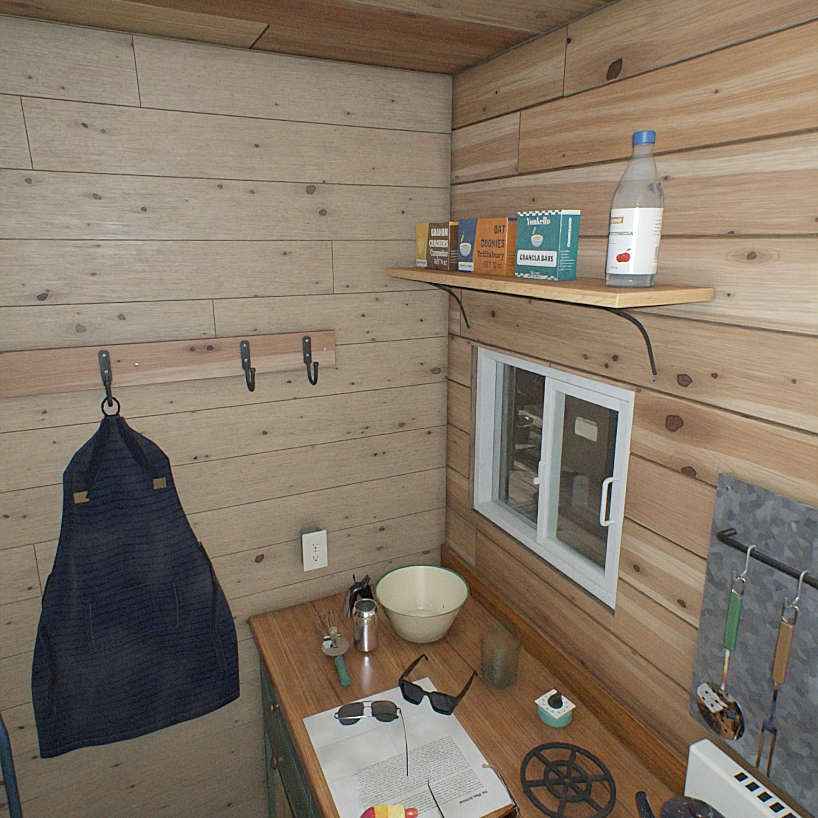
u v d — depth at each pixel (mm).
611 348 1249
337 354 1697
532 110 1383
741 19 940
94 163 1349
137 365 1459
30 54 1261
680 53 1037
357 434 1782
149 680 1619
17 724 1557
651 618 1242
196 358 1516
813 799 973
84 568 1447
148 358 1468
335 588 1872
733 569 1043
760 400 977
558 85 1301
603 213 1227
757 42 922
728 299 1006
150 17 1236
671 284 1093
